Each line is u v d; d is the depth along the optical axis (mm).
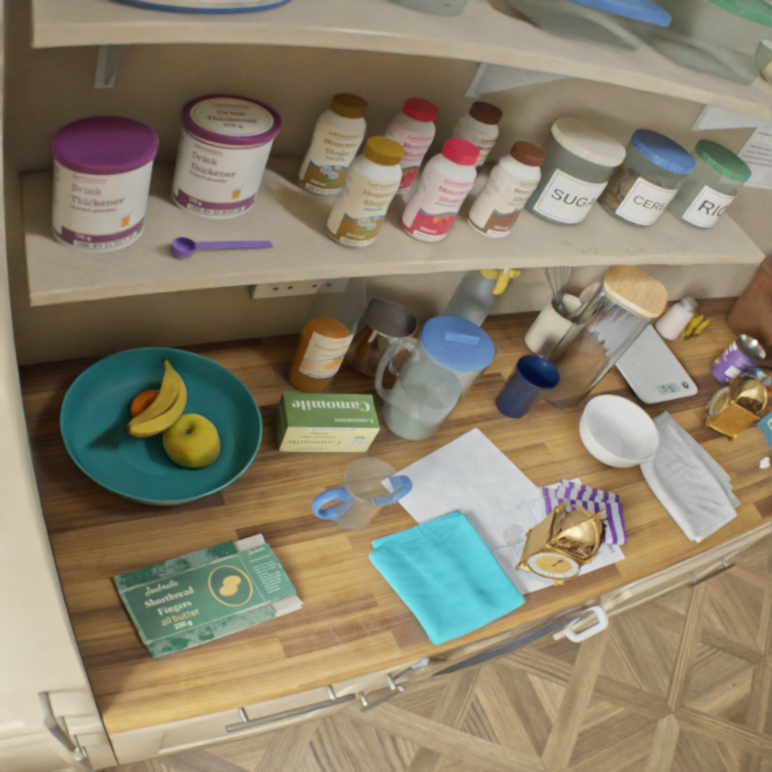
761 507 1281
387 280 1200
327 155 808
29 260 671
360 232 787
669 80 689
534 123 987
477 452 1176
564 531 962
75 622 824
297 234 800
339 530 1019
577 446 1246
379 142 724
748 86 810
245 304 1124
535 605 1021
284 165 882
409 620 956
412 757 1645
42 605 377
